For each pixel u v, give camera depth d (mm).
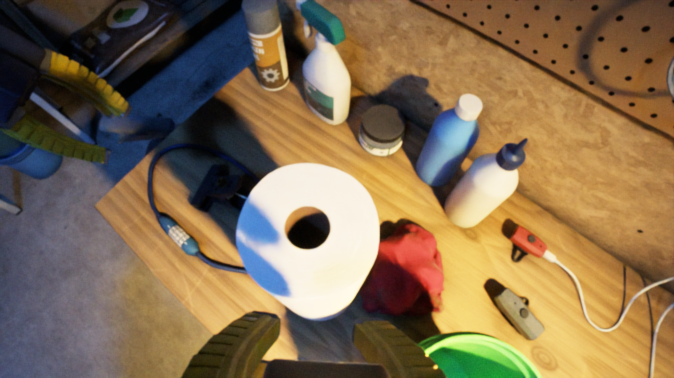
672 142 378
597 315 524
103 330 1318
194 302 548
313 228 376
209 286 559
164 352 1285
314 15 498
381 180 635
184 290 556
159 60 1945
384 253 548
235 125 692
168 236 596
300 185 324
